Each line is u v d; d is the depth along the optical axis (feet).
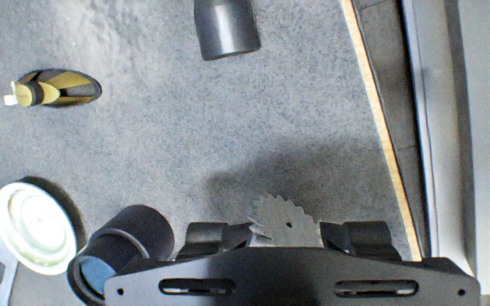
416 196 3.410
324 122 0.815
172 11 0.833
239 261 0.458
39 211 1.109
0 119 1.078
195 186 0.960
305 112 0.820
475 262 2.638
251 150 0.884
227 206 0.952
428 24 2.525
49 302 1.283
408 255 0.857
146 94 0.916
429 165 2.856
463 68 2.296
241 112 0.861
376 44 3.110
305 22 0.762
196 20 0.721
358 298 0.441
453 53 2.467
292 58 0.792
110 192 1.044
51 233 1.124
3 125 1.082
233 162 0.908
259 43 0.801
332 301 0.446
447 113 2.668
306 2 0.750
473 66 2.238
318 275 0.446
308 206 0.888
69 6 0.900
